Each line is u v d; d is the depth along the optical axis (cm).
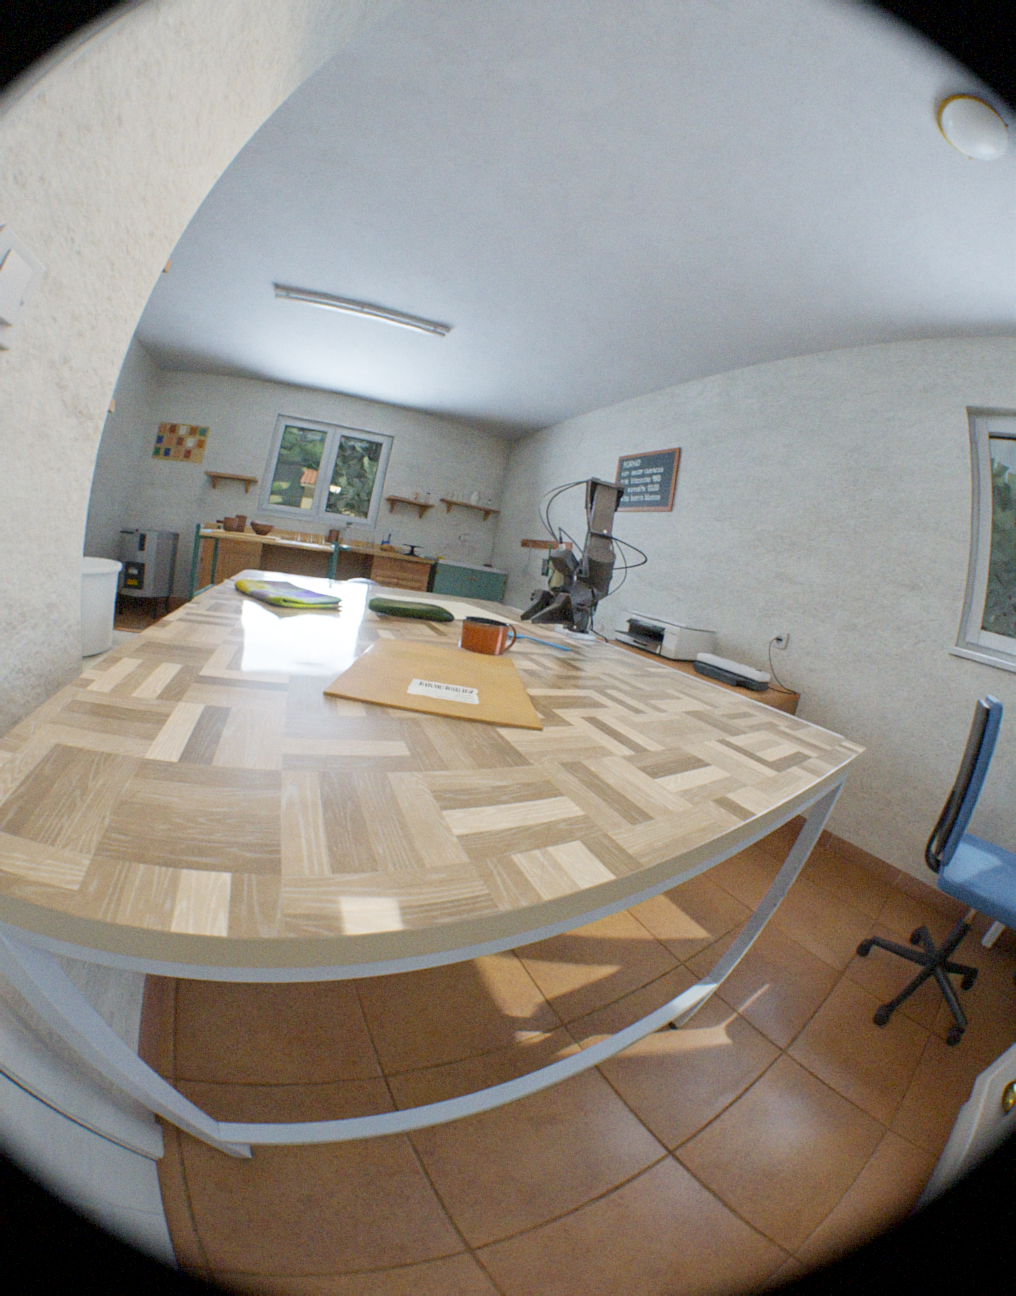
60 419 24.3
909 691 110.3
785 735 48.4
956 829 46.8
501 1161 25.6
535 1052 51.7
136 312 30.4
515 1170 23.7
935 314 70.2
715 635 195.1
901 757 108.3
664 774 32.8
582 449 338.5
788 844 134.7
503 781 28.1
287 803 19.8
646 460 265.4
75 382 24.5
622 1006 64.4
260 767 22.4
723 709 58.3
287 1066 37.1
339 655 50.7
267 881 13.8
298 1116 27.2
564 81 44.1
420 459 425.7
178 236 29.2
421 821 21.5
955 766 85.0
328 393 366.1
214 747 22.7
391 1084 39.8
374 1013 55.9
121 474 264.8
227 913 11.3
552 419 369.8
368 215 118.2
